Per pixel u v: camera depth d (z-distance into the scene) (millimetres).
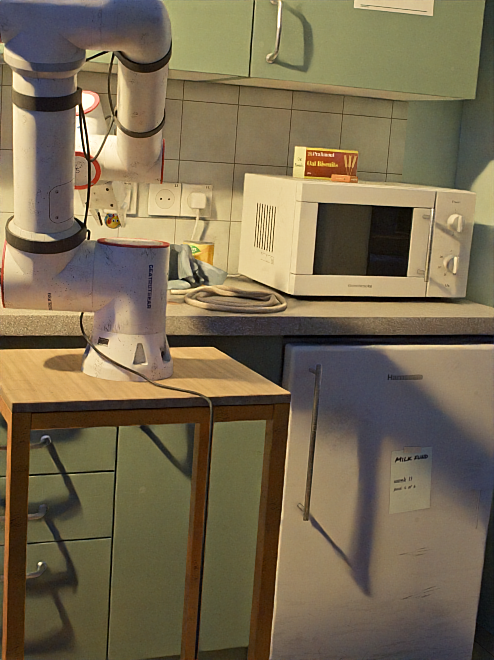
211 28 2196
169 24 1425
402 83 2387
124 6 1353
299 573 2206
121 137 1660
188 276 2294
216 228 2634
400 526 2278
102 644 2112
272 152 2649
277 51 2220
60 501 2018
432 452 2270
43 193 1488
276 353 2127
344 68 2327
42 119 1430
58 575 2047
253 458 2155
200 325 2010
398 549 2289
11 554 1452
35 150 1453
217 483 2136
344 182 2361
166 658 2248
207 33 2195
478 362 2268
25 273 1544
